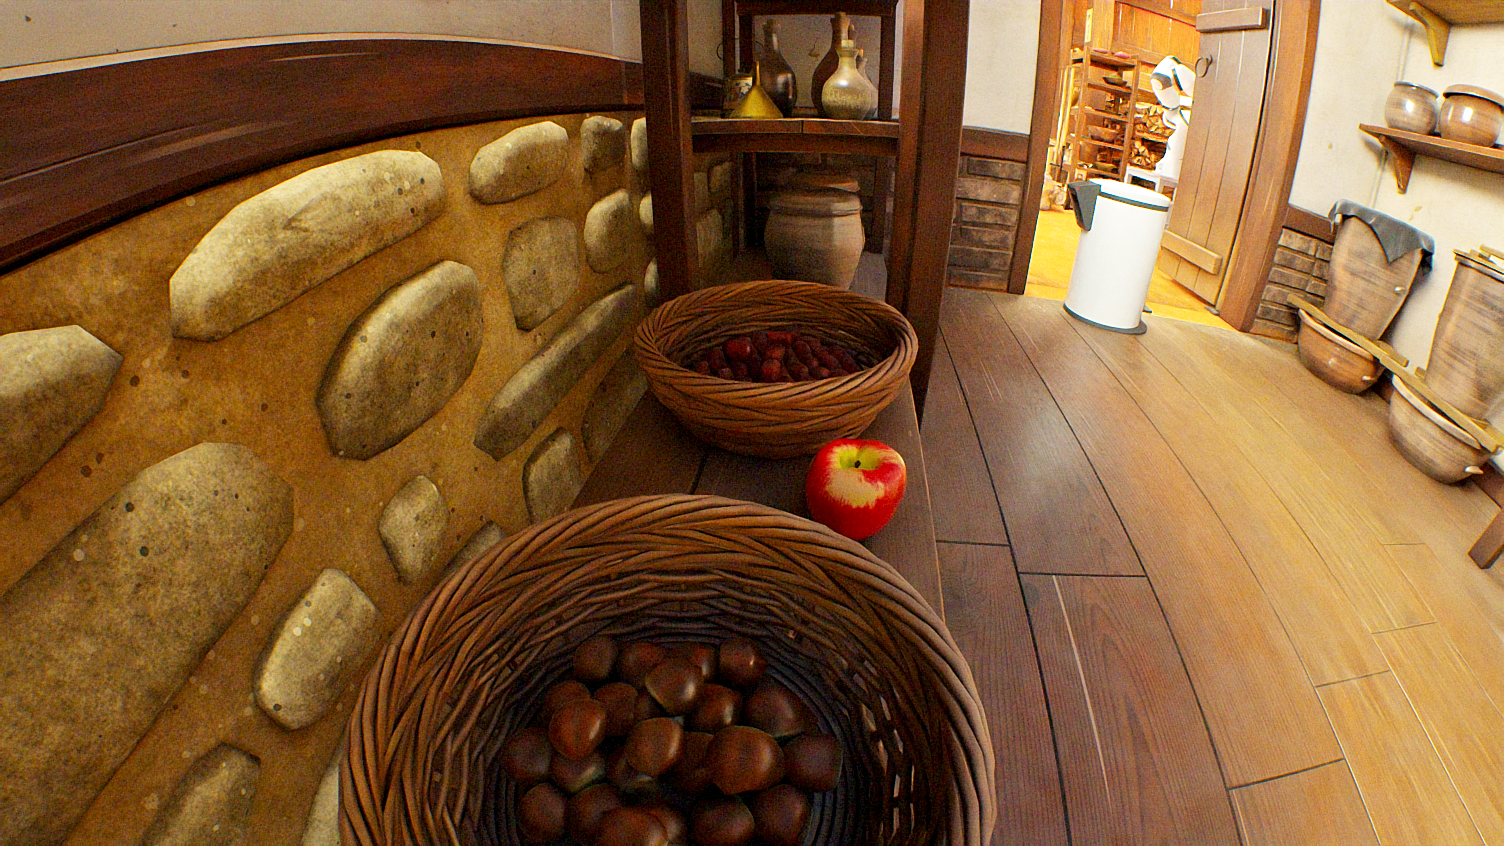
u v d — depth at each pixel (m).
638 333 0.518
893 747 0.238
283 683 0.245
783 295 0.651
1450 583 0.462
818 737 0.231
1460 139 0.535
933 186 0.642
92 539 0.126
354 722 0.173
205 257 0.185
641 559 0.314
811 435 0.468
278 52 0.195
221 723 0.197
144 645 0.148
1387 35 0.693
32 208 0.081
